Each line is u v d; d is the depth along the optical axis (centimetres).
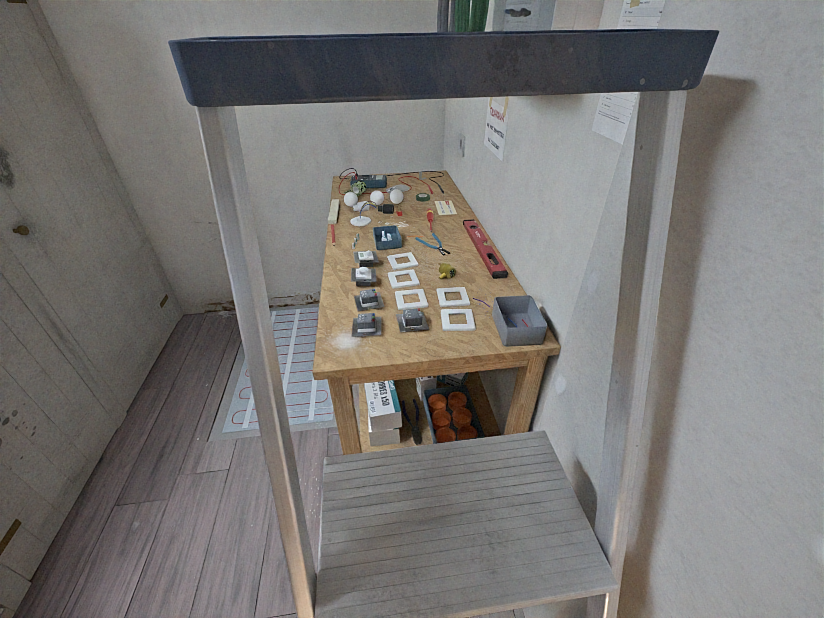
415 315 98.8
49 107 154.2
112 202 187.4
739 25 37.5
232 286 37.0
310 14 167.2
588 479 73.7
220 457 165.4
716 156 41.1
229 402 190.9
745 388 40.2
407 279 119.1
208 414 183.7
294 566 47.4
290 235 225.7
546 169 94.2
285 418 44.7
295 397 192.7
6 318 128.3
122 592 126.6
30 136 144.0
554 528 57.7
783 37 33.8
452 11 134.3
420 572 53.3
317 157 202.2
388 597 50.9
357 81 31.5
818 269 32.7
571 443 79.2
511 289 114.0
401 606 50.2
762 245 37.2
